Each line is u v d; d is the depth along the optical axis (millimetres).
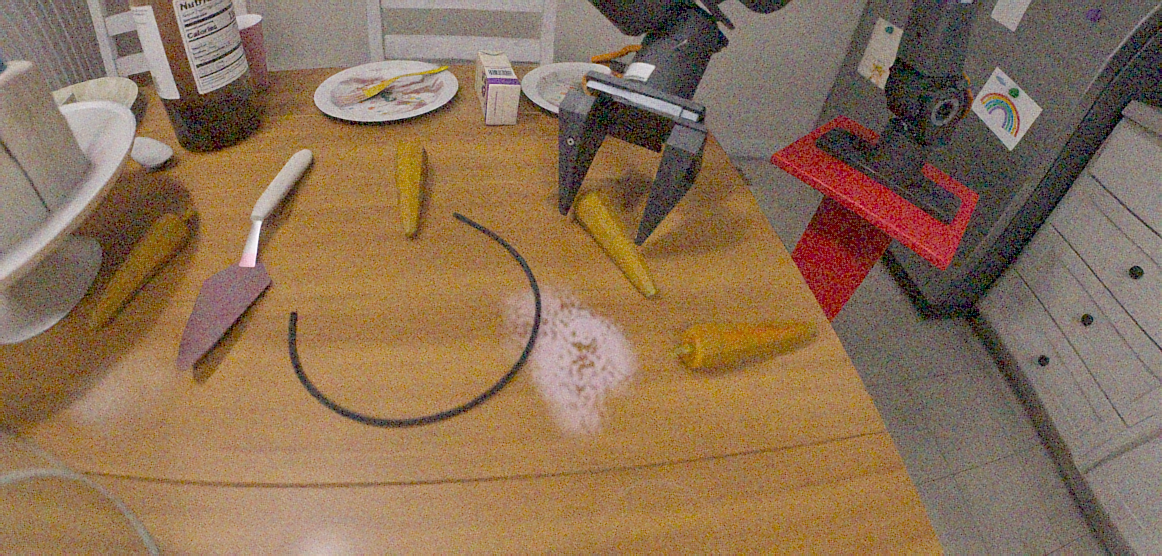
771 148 2032
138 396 278
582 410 315
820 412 331
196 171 451
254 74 555
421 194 429
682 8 378
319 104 531
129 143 300
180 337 315
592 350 350
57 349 288
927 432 1177
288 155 480
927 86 429
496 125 555
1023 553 933
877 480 296
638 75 377
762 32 1635
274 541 236
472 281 384
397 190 429
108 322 310
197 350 292
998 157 1101
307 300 353
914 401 1245
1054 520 992
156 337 312
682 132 358
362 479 268
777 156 541
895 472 301
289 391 300
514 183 479
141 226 388
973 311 1474
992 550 944
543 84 633
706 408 326
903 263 1496
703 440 309
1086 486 1016
